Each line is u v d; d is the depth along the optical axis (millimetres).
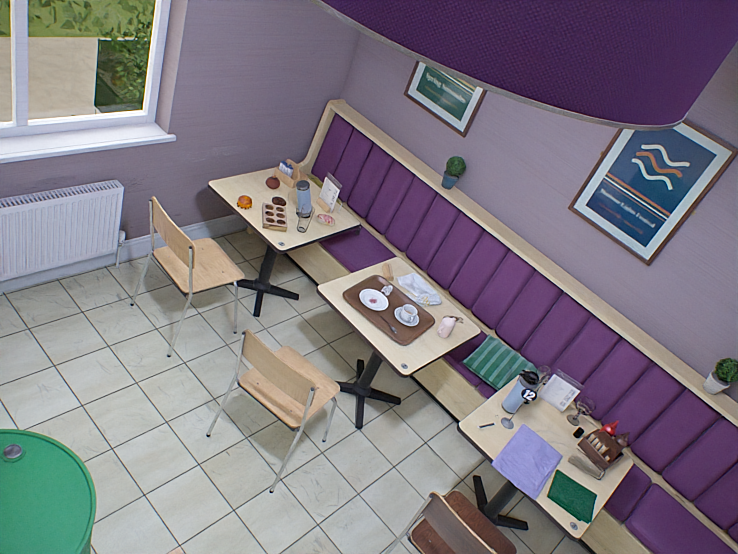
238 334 3871
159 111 3628
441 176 4086
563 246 3673
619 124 936
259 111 4046
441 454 3689
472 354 3645
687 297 3279
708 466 3286
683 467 3370
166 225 3229
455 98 3871
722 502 3276
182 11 3225
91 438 3032
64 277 3749
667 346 3422
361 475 3390
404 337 3219
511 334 3876
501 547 2809
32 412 3031
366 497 3297
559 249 3695
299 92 4196
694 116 3025
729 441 3205
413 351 3167
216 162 4071
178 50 3341
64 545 1808
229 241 4533
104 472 2926
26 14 2815
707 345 3278
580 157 3458
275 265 4501
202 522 2902
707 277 3186
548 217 3686
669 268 3301
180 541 2803
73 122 3322
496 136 3770
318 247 4257
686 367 3327
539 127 3571
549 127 3531
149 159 3663
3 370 3149
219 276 3542
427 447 3693
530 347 3802
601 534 3353
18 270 3410
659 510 3300
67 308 3580
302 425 2883
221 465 3155
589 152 3417
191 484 3025
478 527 2849
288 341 3970
